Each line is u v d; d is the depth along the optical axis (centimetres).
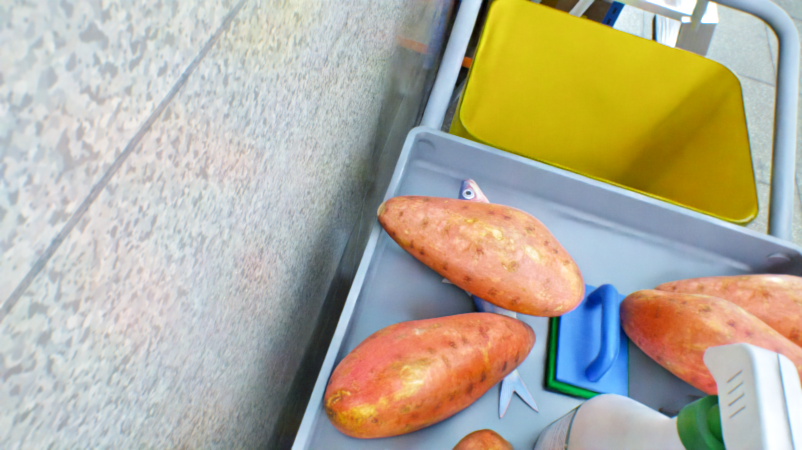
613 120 91.3
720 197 72.3
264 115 28.6
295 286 53.4
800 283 50.6
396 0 59.6
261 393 53.3
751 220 62.5
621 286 59.6
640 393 53.1
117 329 20.0
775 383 25.7
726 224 60.1
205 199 24.3
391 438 46.9
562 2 174.9
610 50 81.4
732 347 28.1
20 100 12.2
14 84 11.9
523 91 91.3
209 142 22.8
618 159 97.8
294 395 81.0
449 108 191.8
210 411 36.5
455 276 48.6
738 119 74.0
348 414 40.5
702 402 29.0
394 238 50.8
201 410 34.3
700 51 109.3
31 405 16.2
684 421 29.4
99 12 13.8
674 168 88.6
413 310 53.8
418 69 118.5
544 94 90.7
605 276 60.0
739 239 61.0
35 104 12.6
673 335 47.6
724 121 77.5
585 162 100.4
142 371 23.4
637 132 92.0
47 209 14.2
